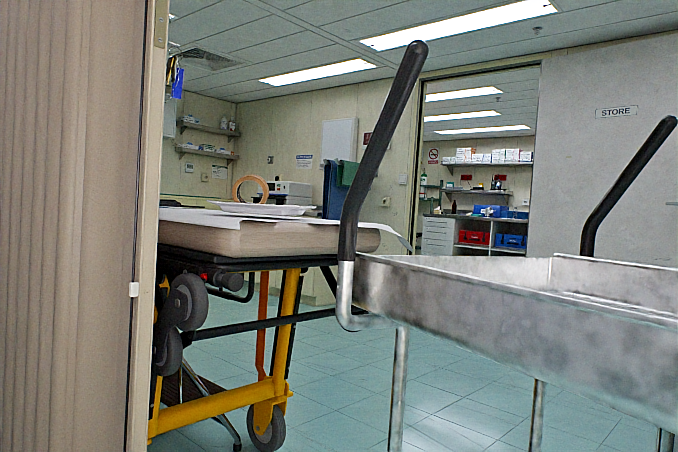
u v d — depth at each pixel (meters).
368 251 1.306
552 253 3.158
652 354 0.391
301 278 1.515
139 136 0.780
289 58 3.813
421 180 7.458
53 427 0.850
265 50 3.654
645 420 0.402
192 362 2.501
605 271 1.012
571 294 1.070
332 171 3.989
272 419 1.596
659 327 0.387
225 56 3.856
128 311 0.821
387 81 4.185
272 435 1.598
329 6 2.784
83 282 0.854
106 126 0.848
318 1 2.726
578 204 3.042
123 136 0.839
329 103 4.651
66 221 0.835
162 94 0.799
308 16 2.951
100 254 0.857
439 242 6.763
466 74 3.703
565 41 3.079
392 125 0.672
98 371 0.866
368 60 3.734
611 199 1.031
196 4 2.880
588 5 2.555
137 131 0.808
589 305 0.428
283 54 3.723
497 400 2.254
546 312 0.479
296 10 2.872
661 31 2.827
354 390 2.261
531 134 6.427
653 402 0.389
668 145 2.687
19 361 0.998
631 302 0.962
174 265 1.024
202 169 5.402
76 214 0.843
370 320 0.788
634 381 0.403
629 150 2.832
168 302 0.960
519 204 6.597
